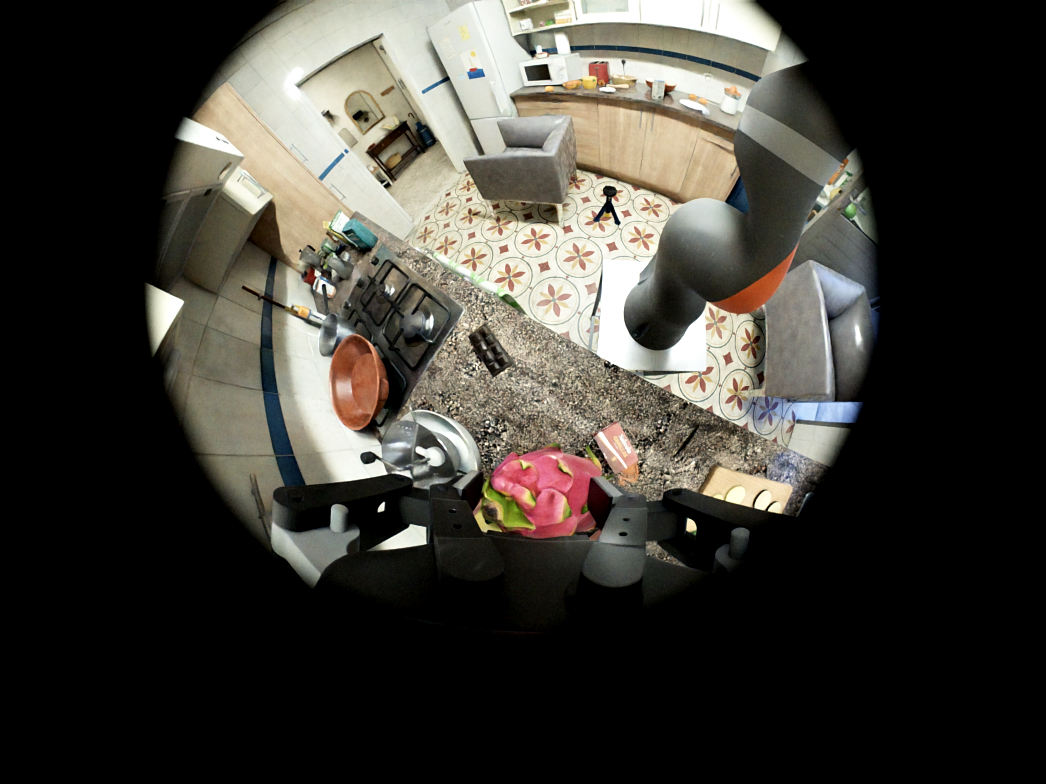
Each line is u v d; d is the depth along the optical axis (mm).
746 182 134
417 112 2942
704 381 906
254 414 178
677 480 236
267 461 129
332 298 823
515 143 1639
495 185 1482
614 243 1522
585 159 1748
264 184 562
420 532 231
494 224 1942
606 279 666
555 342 472
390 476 53
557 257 1608
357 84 1823
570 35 984
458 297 598
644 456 295
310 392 405
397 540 180
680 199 1457
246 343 284
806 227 420
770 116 62
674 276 310
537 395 430
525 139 1537
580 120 1388
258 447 134
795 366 360
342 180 1374
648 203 1586
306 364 487
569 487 79
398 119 2709
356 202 1597
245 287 386
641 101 916
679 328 404
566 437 369
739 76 470
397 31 850
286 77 471
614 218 1577
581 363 434
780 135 62
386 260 747
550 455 105
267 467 120
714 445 239
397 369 530
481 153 2604
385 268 753
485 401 452
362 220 1050
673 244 279
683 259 264
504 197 1583
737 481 155
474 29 839
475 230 1978
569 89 1190
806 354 312
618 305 618
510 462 94
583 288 1446
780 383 423
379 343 604
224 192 197
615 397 379
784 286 542
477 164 1331
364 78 1839
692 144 944
